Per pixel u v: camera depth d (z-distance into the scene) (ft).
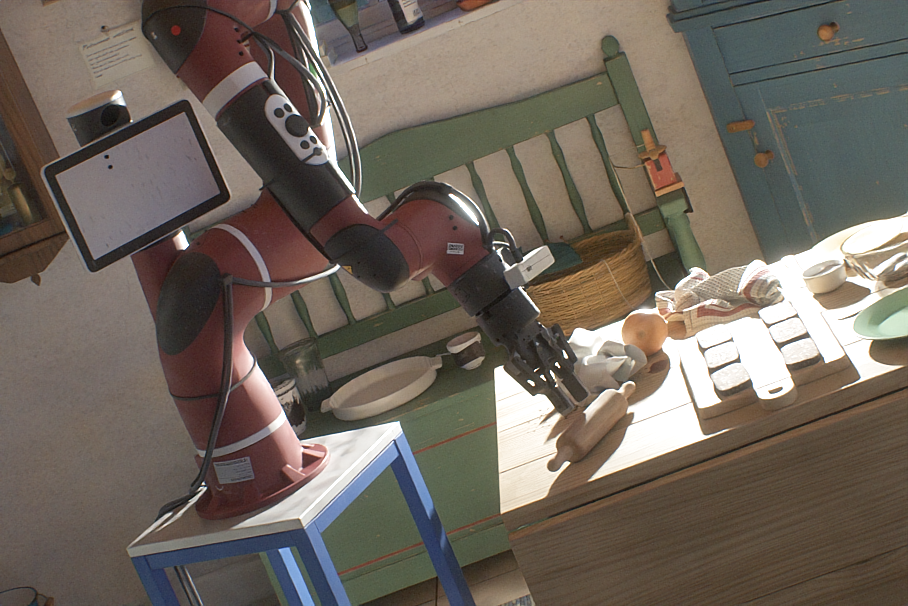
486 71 14.630
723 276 9.781
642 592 8.406
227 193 9.546
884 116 13.273
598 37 14.558
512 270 8.531
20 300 15.099
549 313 13.785
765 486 8.279
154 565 9.586
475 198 14.876
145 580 9.648
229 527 9.307
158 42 8.461
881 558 8.358
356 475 9.465
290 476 9.471
